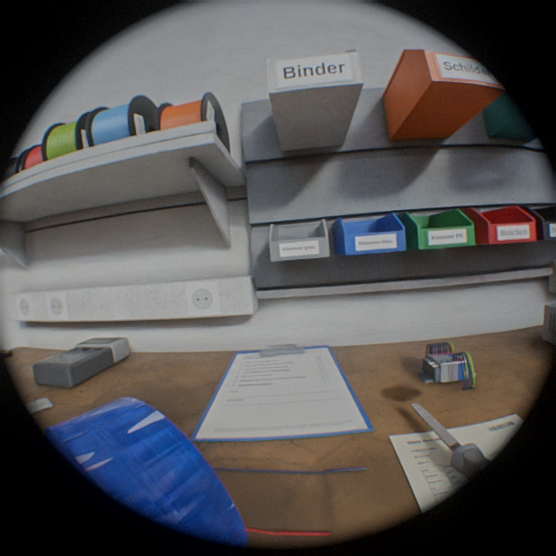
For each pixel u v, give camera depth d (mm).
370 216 603
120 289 618
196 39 658
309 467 238
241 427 309
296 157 614
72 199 586
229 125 654
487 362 414
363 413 320
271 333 658
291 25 627
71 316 638
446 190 568
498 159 550
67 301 638
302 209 605
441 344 411
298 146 586
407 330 621
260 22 636
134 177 507
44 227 734
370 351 548
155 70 673
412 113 450
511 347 456
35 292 652
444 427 269
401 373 427
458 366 365
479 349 478
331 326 641
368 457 242
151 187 583
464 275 584
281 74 367
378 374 434
